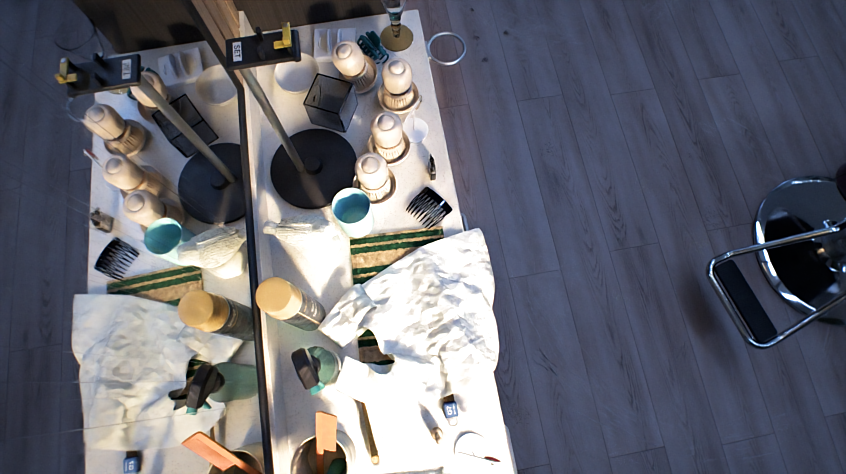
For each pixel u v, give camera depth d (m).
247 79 0.666
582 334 1.678
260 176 0.946
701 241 1.777
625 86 1.969
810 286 1.692
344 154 0.981
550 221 1.798
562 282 1.732
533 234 1.783
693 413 1.602
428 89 1.041
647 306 1.707
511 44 2.026
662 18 2.070
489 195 1.827
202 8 0.783
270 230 0.845
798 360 1.652
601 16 2.070
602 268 1.747
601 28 2.052
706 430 1.586
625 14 2.075
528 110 1.934
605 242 1.775
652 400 1.615
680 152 1.883
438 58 2.004
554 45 2.025
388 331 0.875
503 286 1.727
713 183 1.845
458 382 0.833
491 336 0.900
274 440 0.772
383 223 0.953
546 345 1.667
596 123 1.918
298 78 1.043
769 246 1.480
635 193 1.832
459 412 0.851
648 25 2.058
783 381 1.632
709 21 2.068
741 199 1.826
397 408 0.853
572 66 1.995
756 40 2.041
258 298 0.669
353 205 0.940
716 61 2.007
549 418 1.598
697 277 1.738
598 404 1.611
